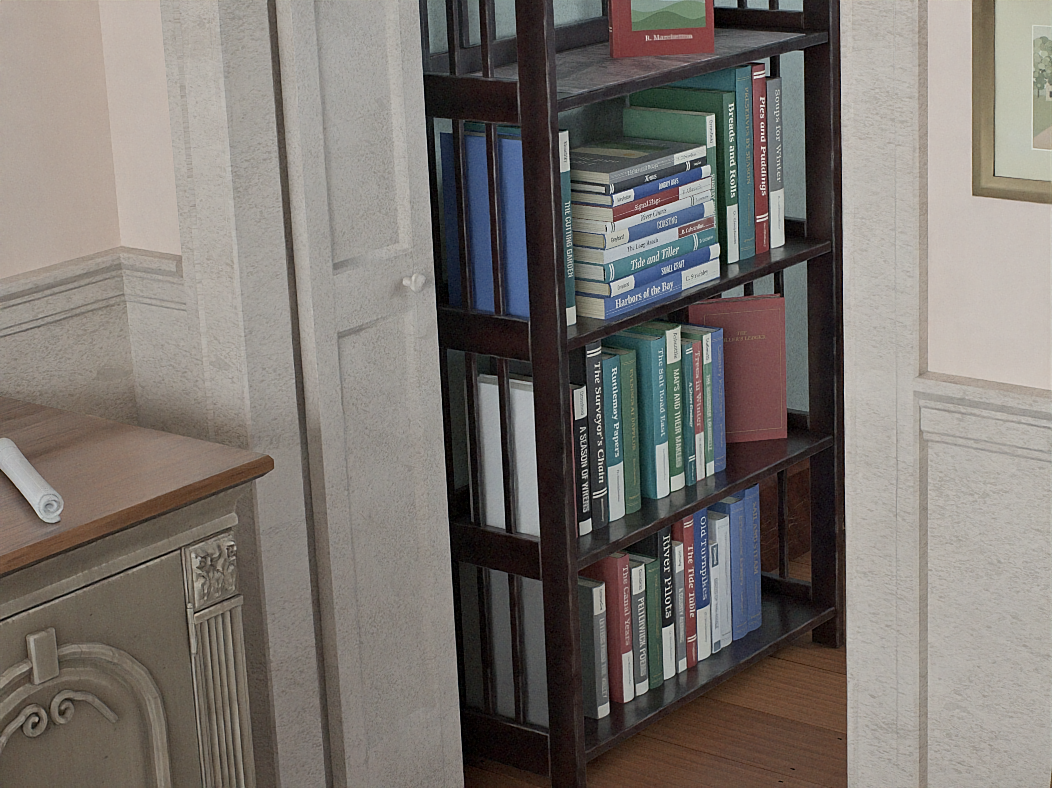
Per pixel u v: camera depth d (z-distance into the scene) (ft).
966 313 7.748
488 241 11.234
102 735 8.361
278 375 10.007
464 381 11.545
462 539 11.654
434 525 10.904
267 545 10.099
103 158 10.058
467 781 11.929
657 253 11.580
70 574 8.135
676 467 12.179
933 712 8.210
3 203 9.684
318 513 10.351
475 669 11.976
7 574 7.813
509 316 11.148
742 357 12.797
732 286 12.018
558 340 10.967
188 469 8.538
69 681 8.201
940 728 8.208
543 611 11.437
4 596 7.920
